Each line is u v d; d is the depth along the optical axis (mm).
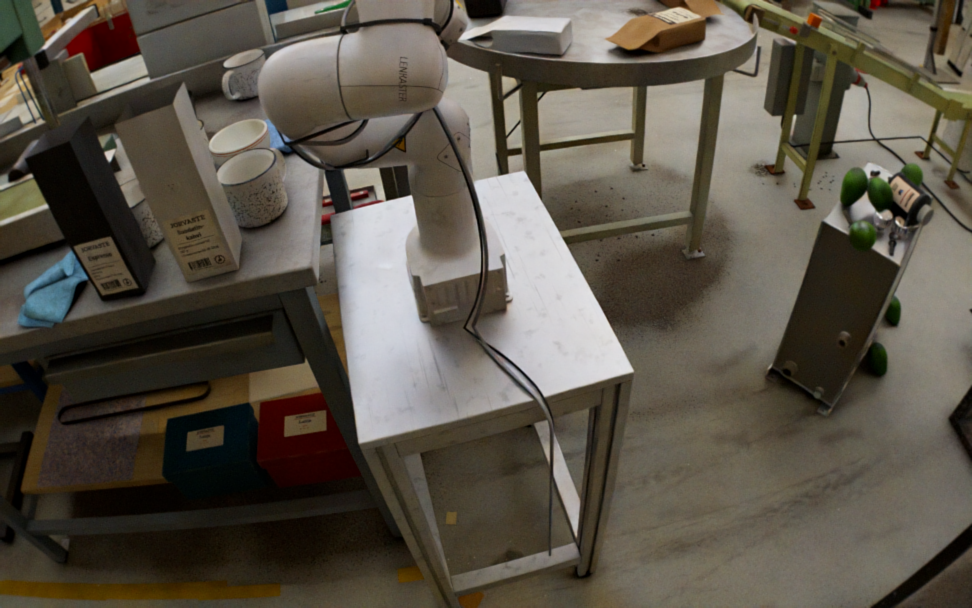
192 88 1179
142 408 1403
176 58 1198
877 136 2412
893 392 1471
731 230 2009
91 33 1610
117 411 1412
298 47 489
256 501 1459
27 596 1235
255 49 1132
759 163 2283
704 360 1641
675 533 1305
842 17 1840
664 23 1346
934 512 1195
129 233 715
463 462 1501
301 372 1459
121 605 1244
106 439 1350
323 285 2000
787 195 2126
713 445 1453
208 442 1188
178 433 1209
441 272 789
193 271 739
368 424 727
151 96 624
